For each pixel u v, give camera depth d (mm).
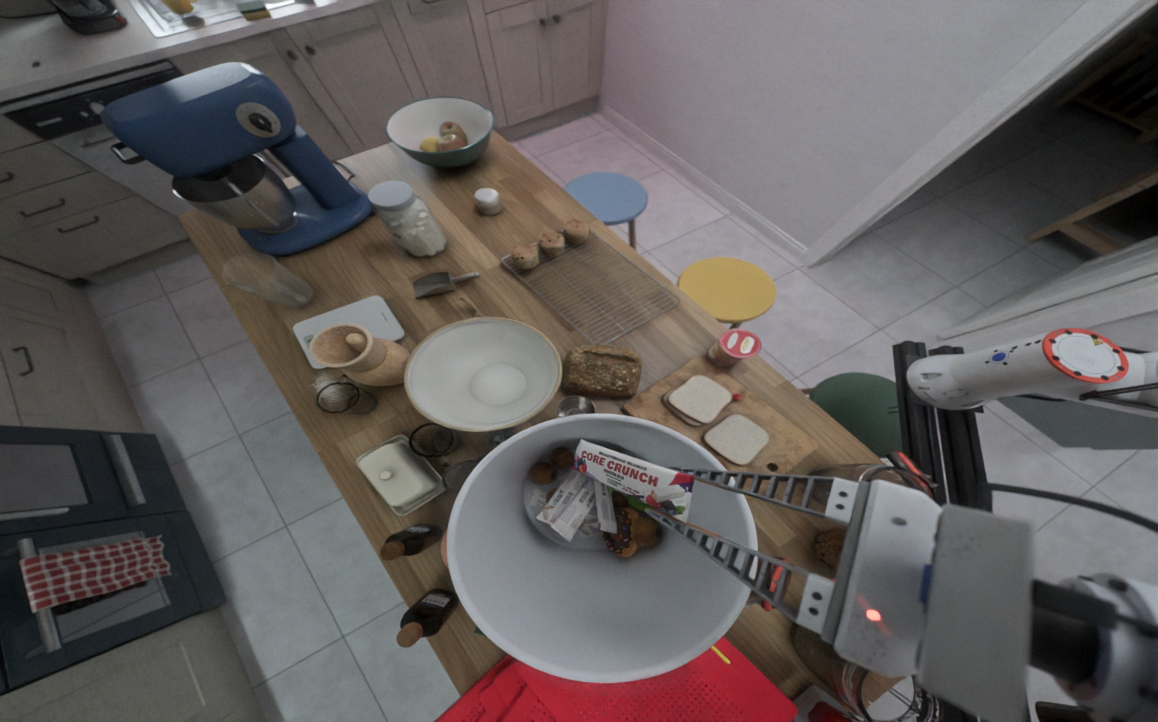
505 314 847
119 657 1020
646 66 1930
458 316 845
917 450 689
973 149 2317
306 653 1326
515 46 1829
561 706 510
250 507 1518
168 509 1401
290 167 796
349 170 1018
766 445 711
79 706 906
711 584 370
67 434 1293
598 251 889
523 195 990
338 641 1340
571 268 896
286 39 1405
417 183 1009
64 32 1301
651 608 400
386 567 649
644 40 1838
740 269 1200
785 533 667
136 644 1068
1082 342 534
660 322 837
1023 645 123
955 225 2080
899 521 192
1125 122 2314
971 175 2230
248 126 685
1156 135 2250
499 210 958
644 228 2082
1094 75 2278
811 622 191
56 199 1495
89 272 1799
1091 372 516
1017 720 116
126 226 1706
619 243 925
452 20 1610
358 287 878
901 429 735
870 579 186
